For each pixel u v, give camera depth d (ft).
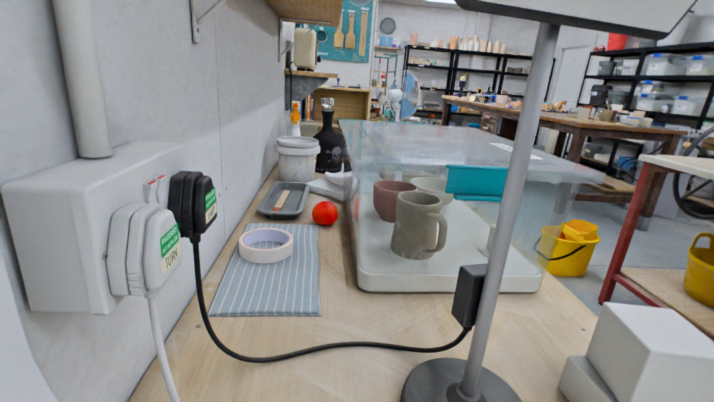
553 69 24.043
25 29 0.691
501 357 1.426
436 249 1.794
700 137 5.952
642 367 0.998
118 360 1.070
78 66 0.764
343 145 4.247
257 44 2.820
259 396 1.168
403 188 2.512
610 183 10.316
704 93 14.292
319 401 1.168
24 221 0.654
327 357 1.352
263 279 1.804
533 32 24.525
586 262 7.403
